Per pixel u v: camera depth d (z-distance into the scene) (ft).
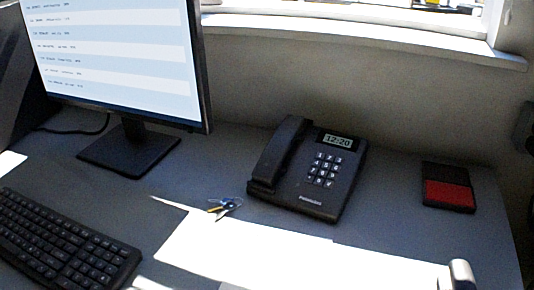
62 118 3.183
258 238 1.876
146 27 1.825
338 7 2.519
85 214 2.048
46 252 1.707
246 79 2.730
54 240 1.761
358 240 1.843
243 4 2.675
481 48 1.922
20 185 2.296
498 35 1.862
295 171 2.175
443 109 2.284
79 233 1.820
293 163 2.220
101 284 1.560
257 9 2.580
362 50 2.272
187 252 1.807
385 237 1.848
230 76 2.766
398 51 2.182
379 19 2.302
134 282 1.636
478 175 2.257
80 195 2.203
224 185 2.273
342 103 2.556
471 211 1.939
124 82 2.149
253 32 2.292
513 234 2.617
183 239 1.885
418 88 2.272
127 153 2.548
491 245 1.728
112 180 2.337
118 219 2.015
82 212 2.063
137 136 2.649
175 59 1.868
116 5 1.823
